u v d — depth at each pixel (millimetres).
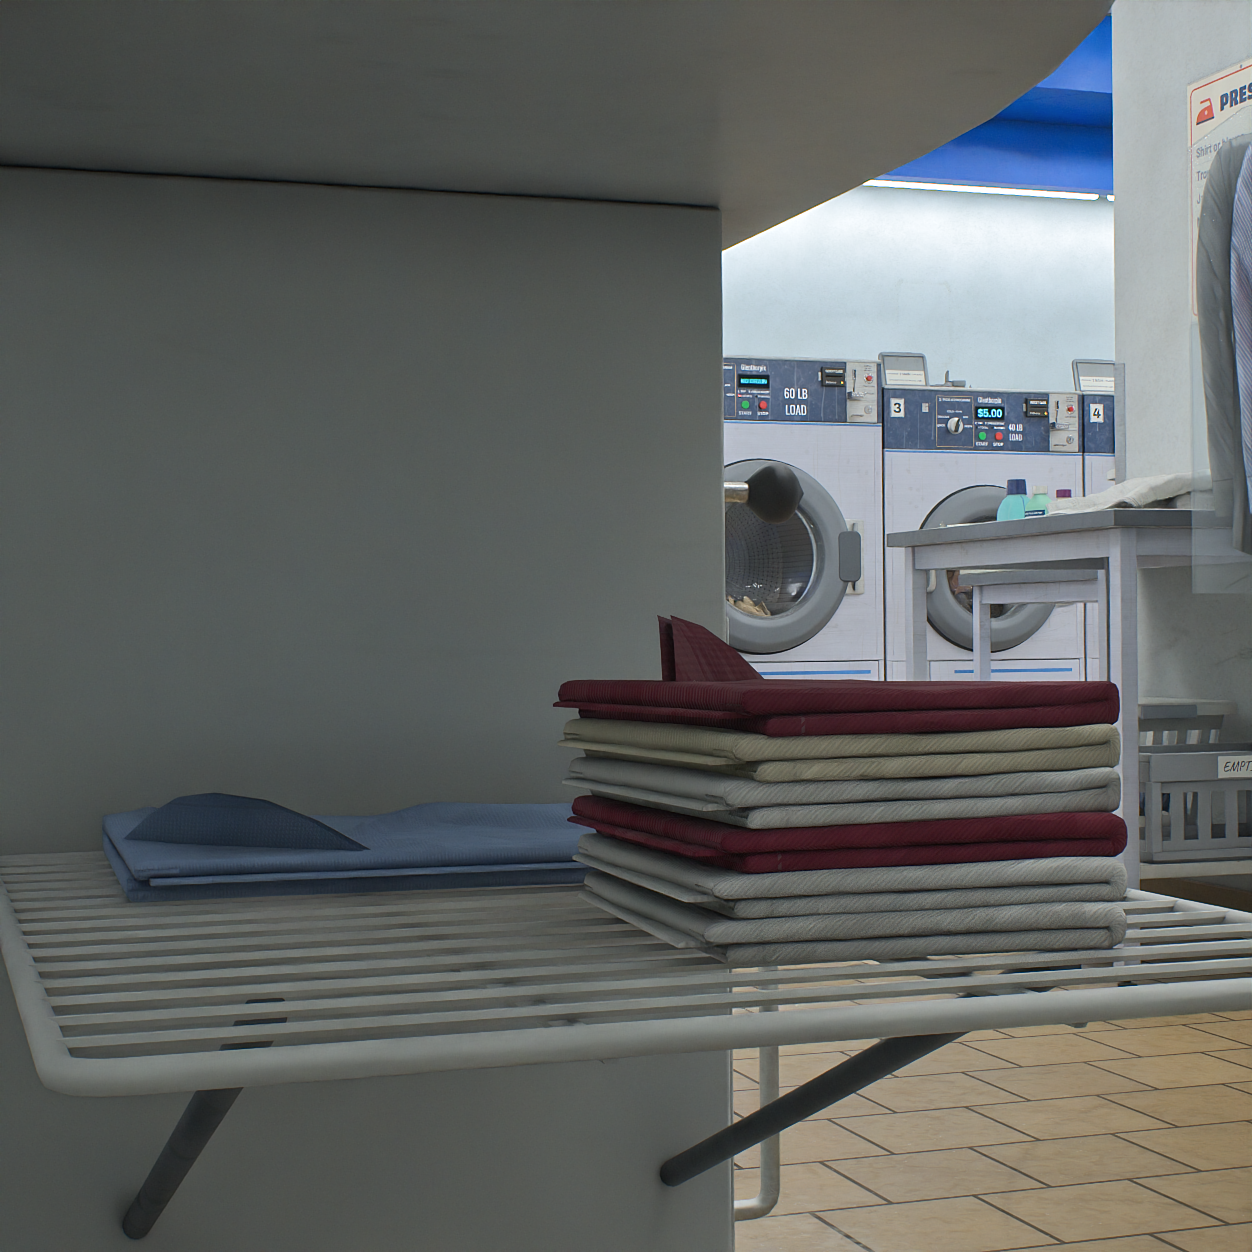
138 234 895
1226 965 558
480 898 725
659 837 588
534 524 950
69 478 886
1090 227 9461
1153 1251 2198
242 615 908
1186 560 4445
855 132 839
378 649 927
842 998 523
